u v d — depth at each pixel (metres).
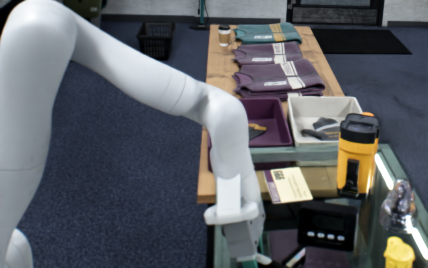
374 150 1.308
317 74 2.471
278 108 2.055
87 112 3.686
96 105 3.796
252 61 2.646
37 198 2.755
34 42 0.736
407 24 6.357
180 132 3.526
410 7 6.322
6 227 0.823
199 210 2.768
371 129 1.308
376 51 5.399
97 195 2.819
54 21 0.752
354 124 1.326
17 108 0.764
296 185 1.347
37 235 2.497
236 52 2.781
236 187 0.936
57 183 2.890
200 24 5.684
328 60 5.056
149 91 0.854
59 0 5.508
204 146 1.882
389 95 4.383
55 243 2.456
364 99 4.267
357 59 5.147
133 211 2.718
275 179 1.365
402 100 4.309
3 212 0.811
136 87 0.849
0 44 0.740
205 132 1.977
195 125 3.633
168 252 2.460
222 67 2.601
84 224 2.595
